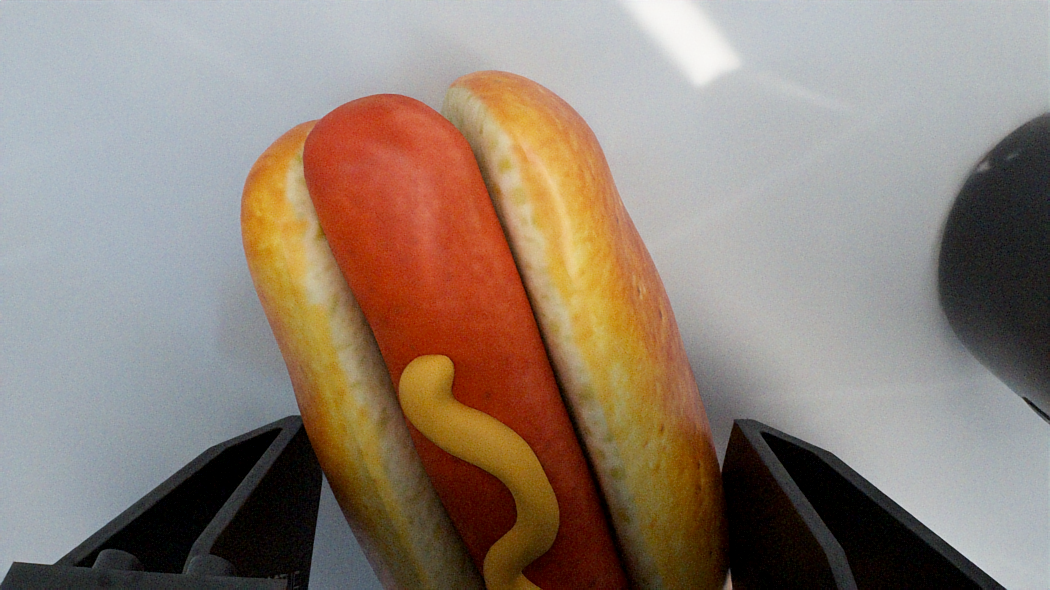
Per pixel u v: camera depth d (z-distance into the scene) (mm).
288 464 107
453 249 79
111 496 144
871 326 140
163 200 123
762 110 124
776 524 96
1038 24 121
